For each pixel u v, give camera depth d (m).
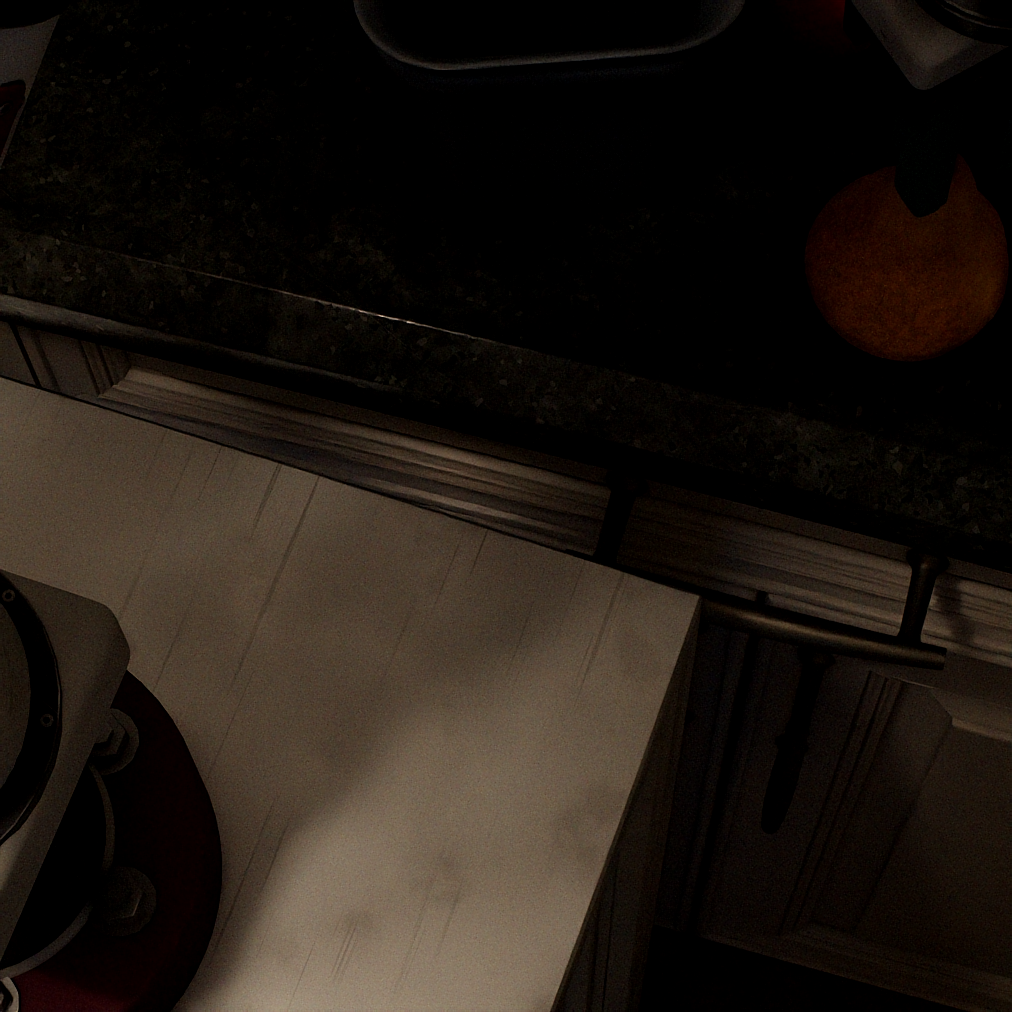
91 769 0.867
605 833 0.885
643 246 0.902
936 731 1.152
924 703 1.132
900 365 0.871
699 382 0.879
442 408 0.912
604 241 0.905
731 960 1.712
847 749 1.196
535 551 0.928
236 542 0.946
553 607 0.919
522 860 0.886
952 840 1.275
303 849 0.898
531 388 0.895
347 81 0.945
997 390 0.863
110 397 1.092
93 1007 0.840
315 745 0.912
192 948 0.866
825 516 0.887
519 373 0.895
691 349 0.884
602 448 0.898
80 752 0.749
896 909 1.422
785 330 0.882
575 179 0.885
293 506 0.948
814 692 1.098
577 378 0.889
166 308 0.928
